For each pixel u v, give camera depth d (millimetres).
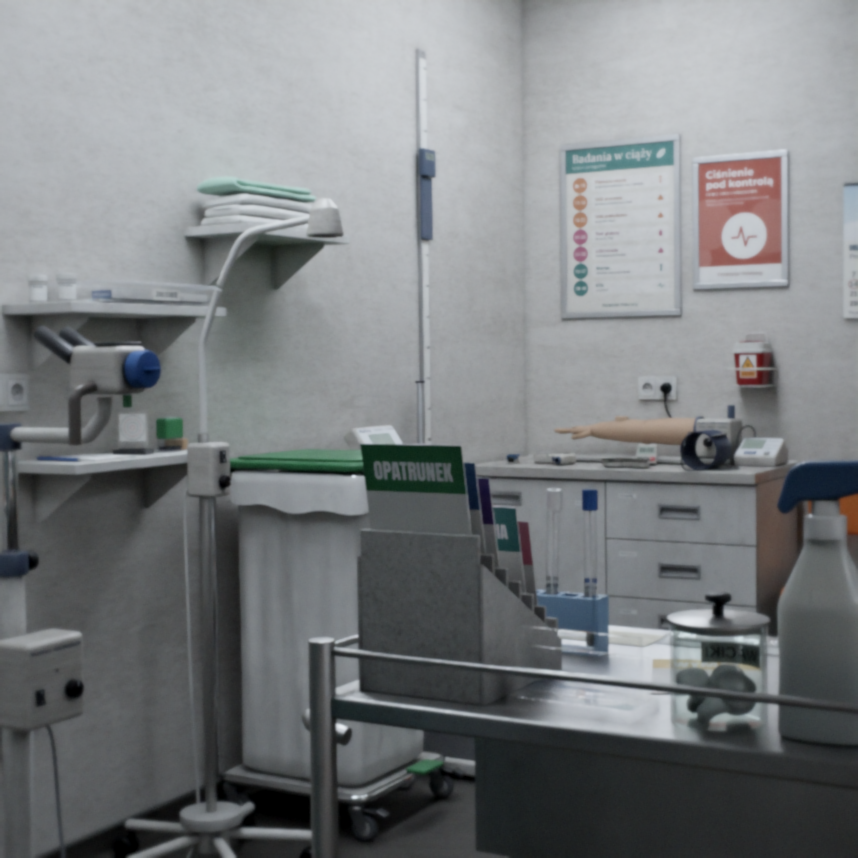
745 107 4821
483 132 4967
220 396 3701
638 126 5015
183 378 3571
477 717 1223
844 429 4704
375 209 4353
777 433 4816
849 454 4699
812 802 1105
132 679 3418
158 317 3367
